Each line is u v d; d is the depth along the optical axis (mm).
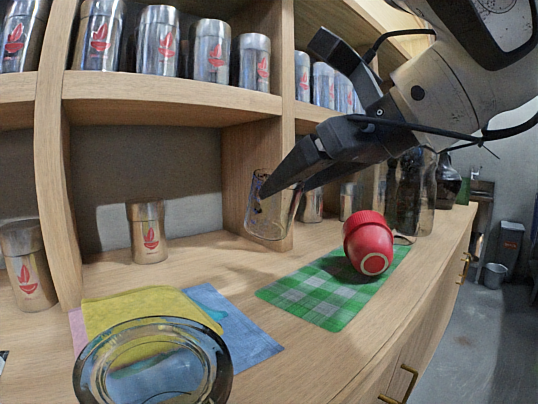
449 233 531
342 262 395
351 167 295
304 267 380
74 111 258
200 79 315
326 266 381
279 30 384
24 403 88
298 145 211
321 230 590
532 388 501
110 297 227
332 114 498
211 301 282
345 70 221
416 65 169
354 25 506
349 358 188
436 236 514
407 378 456
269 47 377
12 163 284
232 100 340
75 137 359
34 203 321
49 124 192
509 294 1266
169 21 258
